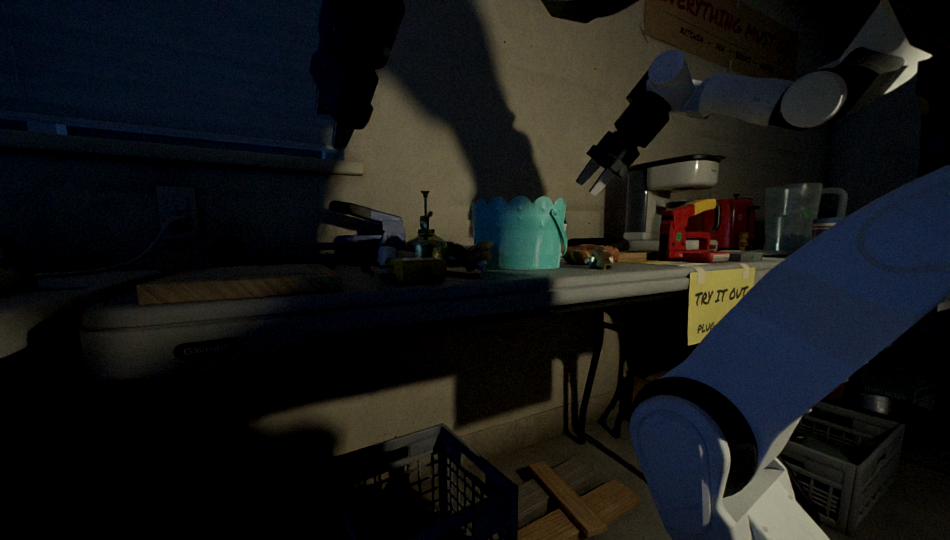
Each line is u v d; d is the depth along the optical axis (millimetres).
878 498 1090
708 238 926
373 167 1008
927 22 288
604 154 807
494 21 1126
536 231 628
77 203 739
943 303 975
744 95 646
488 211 643
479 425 1297
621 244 1119
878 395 1589
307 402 1004
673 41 1520
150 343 303
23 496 457
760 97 627
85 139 716
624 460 1320
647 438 448
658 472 440
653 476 446
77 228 744
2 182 687
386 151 1020
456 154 1122
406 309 408
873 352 311
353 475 905
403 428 1155
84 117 762
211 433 443
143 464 846
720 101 677
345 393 1052
